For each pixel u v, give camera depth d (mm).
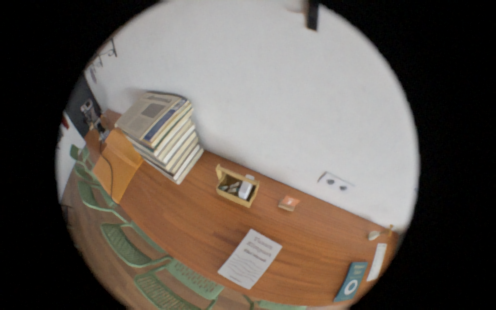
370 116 223
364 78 166
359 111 239
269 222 592
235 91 399
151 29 243
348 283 342
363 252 433
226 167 732
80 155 1849
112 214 1269
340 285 363
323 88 260
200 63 353
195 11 182
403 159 197
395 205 320
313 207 612
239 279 443
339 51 158
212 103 484
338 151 376
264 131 483
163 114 450
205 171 723
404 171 211
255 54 271
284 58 249
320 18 112
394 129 181
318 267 455
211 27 231
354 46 121
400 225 345
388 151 237
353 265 398
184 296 870
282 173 628
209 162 748
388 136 211
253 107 421
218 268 491
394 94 122
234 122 516
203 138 708
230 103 449
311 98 301
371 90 173
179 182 651
